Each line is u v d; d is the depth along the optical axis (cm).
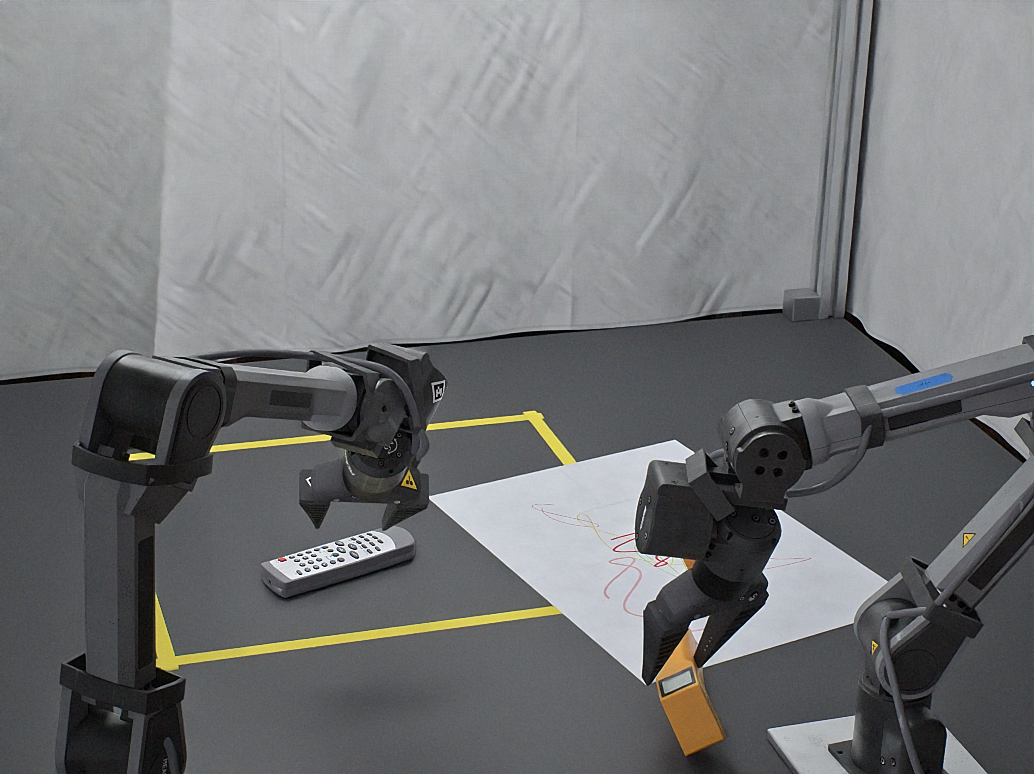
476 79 257.7
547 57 260.3
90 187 249.2
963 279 250.5
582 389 256.7
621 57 262.2
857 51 267.2
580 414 249.4
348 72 252.4
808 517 224.3
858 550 217.2
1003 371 161.1
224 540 216.3
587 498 227.5
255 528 219.1
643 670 180.8
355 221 260.6
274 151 254.6
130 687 149.1
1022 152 234.7
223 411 149.6
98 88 244.5
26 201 247.7
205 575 209.0
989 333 245.8
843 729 182.4
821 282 279.3
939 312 257.1
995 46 238.0
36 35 240.2
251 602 204.0
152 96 246.1
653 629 172.6
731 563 165.3
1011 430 243.1
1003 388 159.3
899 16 259.5
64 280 253.3
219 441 239.8
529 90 261.2
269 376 157.9
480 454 237.9
